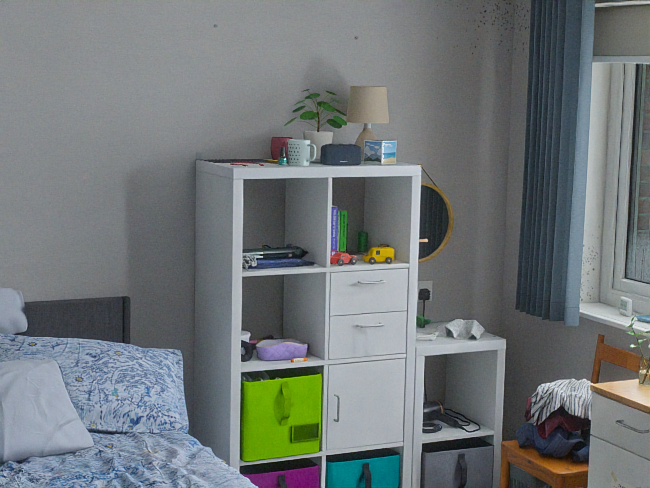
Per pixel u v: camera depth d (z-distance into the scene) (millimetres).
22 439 3877
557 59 4922
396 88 5220
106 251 4778
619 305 5132
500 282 5571
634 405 4154
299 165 4657
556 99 4944
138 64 4735
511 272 5516
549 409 4601
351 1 5079
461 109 5367
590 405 4568
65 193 4681
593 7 4760
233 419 4648
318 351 4823
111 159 4739
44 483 3711
